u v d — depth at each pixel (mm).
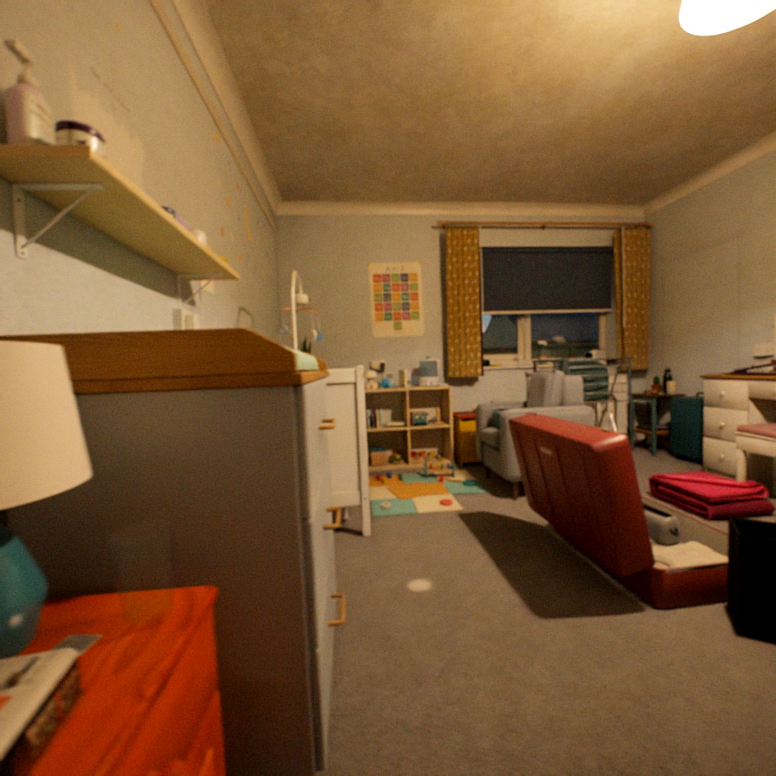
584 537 1512
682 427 3219
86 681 398
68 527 643
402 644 1233
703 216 3225
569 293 3862
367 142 2561
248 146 2494
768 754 831
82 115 911
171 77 1416
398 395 3659
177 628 480
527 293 3815
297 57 1833
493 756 862
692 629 1238
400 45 1788
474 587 1536
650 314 3858
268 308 3038
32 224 752
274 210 3442
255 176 2767
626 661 1120
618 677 1064
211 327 1742
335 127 2387
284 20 1632
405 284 3638
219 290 1874
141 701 372
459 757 863
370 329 3626
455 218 3658
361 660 1171
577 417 2452
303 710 703
